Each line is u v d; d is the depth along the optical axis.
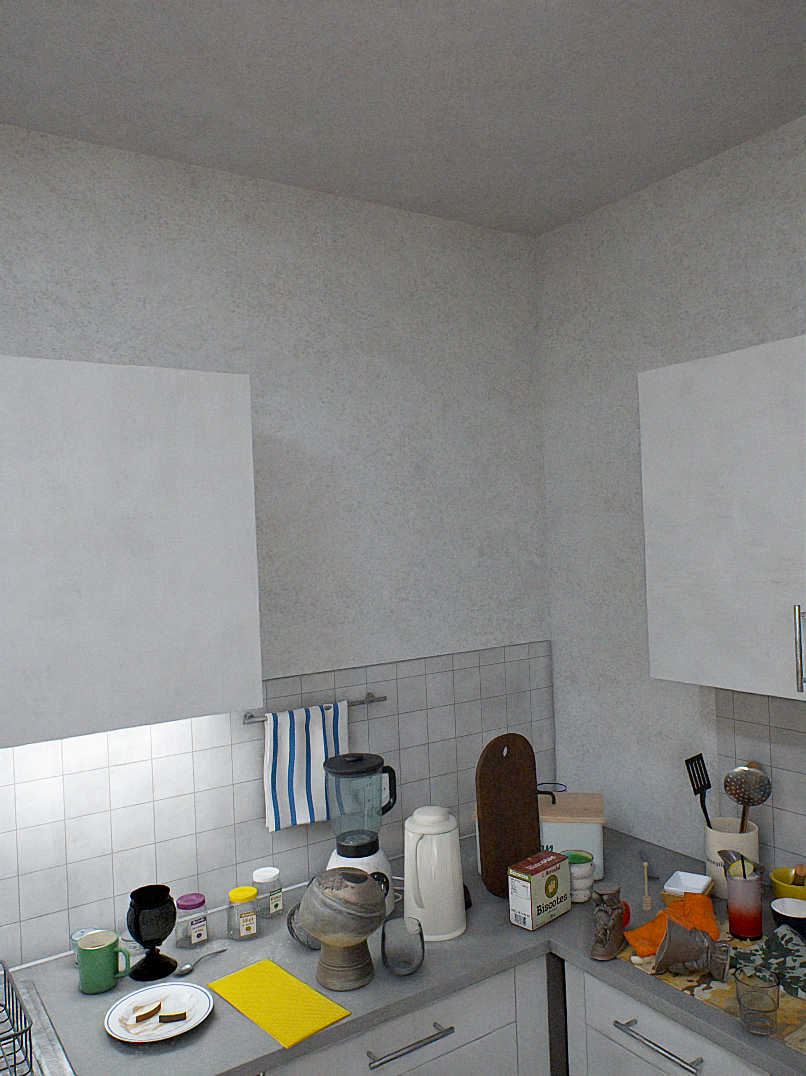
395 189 2.313
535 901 1.925
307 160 2.113
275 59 1.661
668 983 1.681
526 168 2.211
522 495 2.691
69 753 1.912
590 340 2.560
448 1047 1.773
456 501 2.544
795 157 2.000
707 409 1.837
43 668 1.582
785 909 1.891
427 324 2.498
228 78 1.723
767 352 1.715
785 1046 1.467
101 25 1.530
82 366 1.633
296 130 1.954
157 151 2.032
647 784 2.435
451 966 1.781
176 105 1.821
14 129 1.882
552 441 2.710
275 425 2.219
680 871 2.219
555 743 2.746
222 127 1.926
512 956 1.823
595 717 2.595
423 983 1.719
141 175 2.037
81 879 1.921
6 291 1.866
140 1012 1.621
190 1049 1.527
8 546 1.553
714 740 2.242
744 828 2.107
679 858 2.304
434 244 2.518
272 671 2.200
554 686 2.741
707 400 1.837
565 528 2.675
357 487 2.354
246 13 1.512
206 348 2.119
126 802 1.980
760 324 2.090
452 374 2.546
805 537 1.661
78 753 1.923
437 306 2.520
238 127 1.929
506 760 2.107
